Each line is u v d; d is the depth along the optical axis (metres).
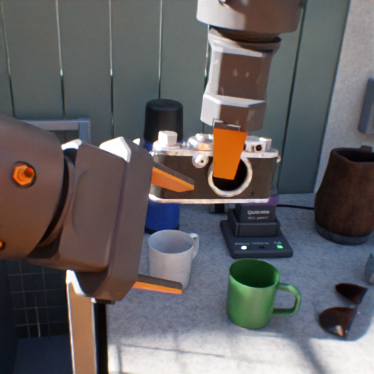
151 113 0.812
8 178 0.248
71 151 0.308
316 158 1.106
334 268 0.841
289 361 0.632
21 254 0.276
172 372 0.605
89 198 0.304
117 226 0.315
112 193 0.317
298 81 1.012
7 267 1.091
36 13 0.860
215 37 0.389
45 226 0.267
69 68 0.917
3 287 0.996
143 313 0.707
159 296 0.746
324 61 1.002
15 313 1.153
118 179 0.322
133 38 0.910
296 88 1.018
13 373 1.062
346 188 0.863
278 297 0.757
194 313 0.712
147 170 0.338
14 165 0.254
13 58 0.887
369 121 1.035
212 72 0.384
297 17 0.375
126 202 0.321
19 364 1.086
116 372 0.601
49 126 0.921
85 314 0.470
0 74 0.899
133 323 0.686
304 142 1.081
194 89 0.982
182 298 0.744
